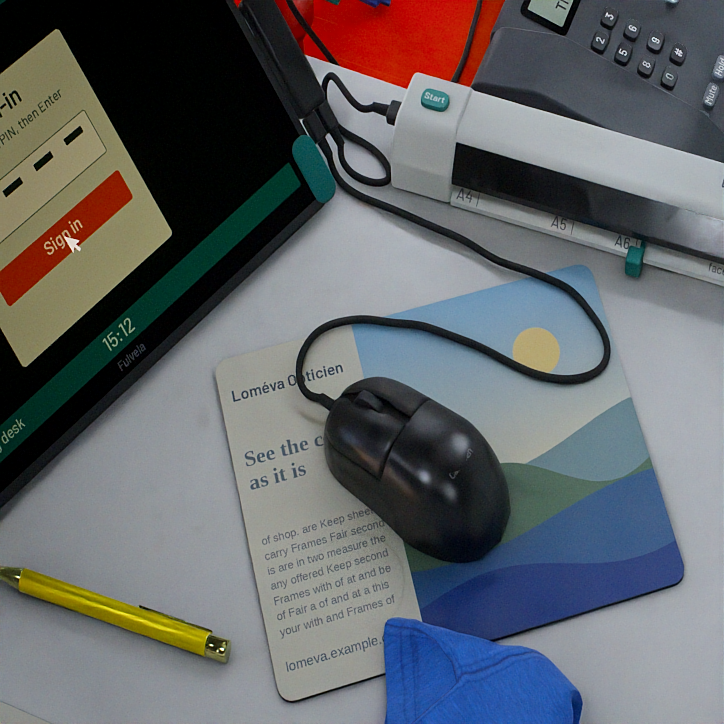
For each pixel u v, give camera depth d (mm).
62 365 1154
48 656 1093
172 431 1166
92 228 1172
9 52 1161
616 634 1115
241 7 1236
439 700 1074
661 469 1169
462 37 1476
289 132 1238
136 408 1173
